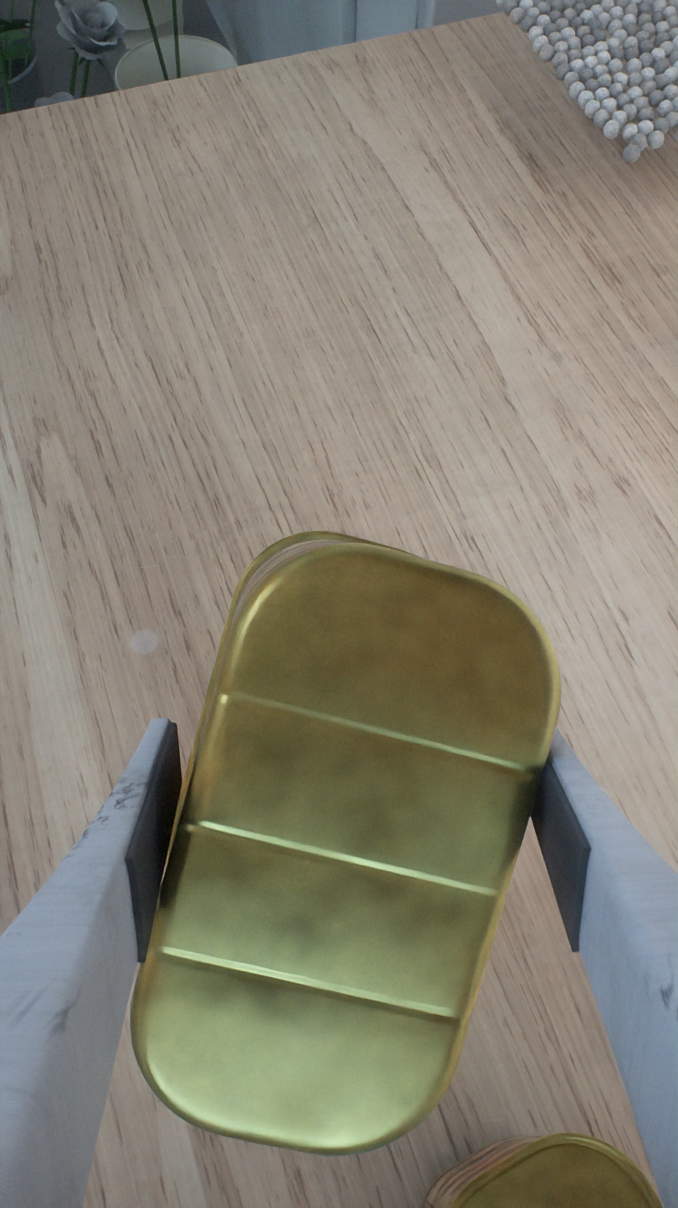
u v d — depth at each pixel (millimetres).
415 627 145
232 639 144
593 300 484
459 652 146
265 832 145
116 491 424
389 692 145
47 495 422
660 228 511
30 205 513
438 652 146
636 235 508
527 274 493
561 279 491
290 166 531
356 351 465
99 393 451
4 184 521
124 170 528
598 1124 306
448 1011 151
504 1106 309
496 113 556
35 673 380
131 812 138
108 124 547
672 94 484
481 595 146
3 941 111
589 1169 231
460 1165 287
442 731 147
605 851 127
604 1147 232
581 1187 229
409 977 150
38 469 429
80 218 509
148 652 385
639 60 495
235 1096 149
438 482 428
